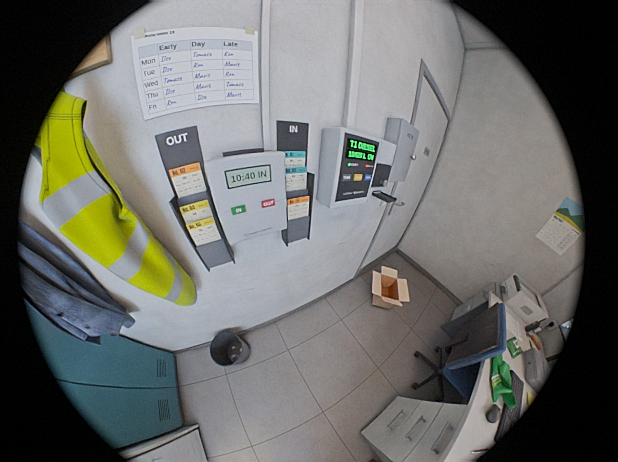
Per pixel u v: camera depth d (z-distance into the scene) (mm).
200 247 362
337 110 346
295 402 611
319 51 192
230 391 620
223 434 348
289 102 279
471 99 420
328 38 165
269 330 1085
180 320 554
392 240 1553
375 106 381
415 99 412
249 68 177
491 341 233
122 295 293
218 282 549
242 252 525
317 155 431
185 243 373
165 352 610
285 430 438
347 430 422
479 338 320
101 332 153
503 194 520
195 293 418
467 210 901
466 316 694
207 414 435
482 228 784
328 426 460
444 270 1280
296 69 217
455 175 914
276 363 853
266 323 1095
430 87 389
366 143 369
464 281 1030
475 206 810
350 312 1241
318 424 476
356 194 504
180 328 591
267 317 1039
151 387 322
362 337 1024
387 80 310
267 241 558
